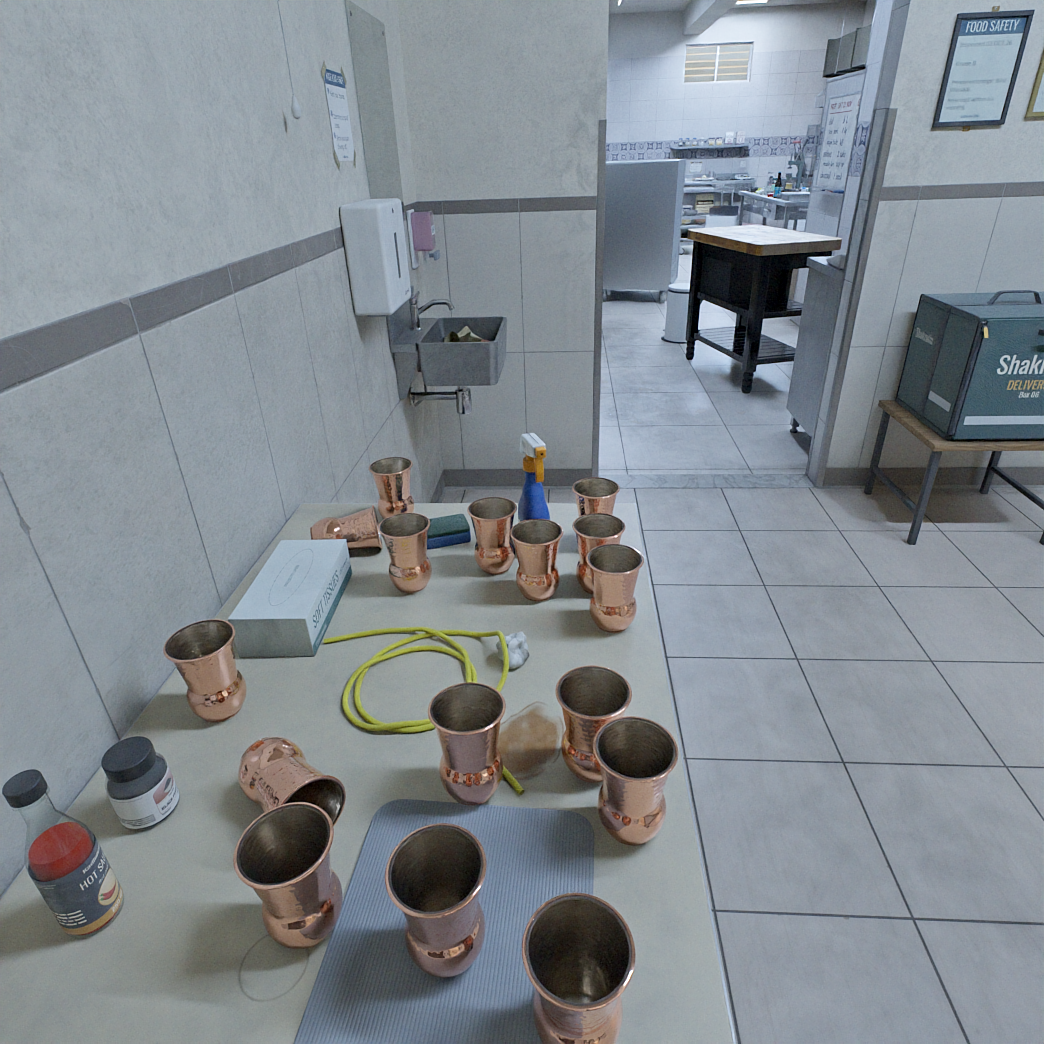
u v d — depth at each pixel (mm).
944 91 2334
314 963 622
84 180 828
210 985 608
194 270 1070
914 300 2681
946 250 2587
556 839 722
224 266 1163
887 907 1395
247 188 1246
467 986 597
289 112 1432
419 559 1114
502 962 614
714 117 11295
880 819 1575
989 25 2246
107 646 869
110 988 609
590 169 2529
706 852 1516
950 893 1416
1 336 707
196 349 1076
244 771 745
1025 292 2376
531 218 2622
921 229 2558
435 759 827
